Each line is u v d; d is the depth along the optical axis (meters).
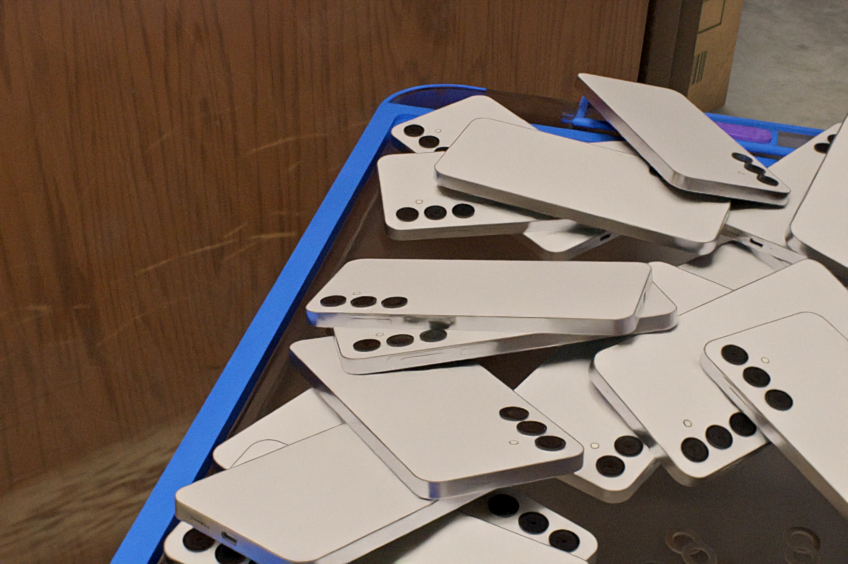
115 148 0.920
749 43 2.090
